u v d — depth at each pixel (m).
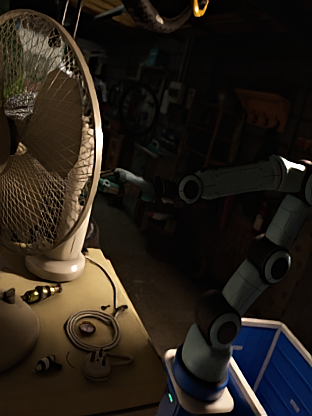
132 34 5.552
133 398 0.659
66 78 0.461
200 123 3.514
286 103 2.647
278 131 2.772
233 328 0.961
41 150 0.525
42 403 0.549
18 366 0.588
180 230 3.737
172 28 1.152
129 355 0.711
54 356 0.634
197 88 3.782
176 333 2.389
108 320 0.814
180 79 4.315
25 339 0.611
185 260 3.719
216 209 3.279
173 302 2.777
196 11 0.986
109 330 0.780
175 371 1.027
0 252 0.925
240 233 3.051
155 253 3.477
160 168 3.912
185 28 3.437
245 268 0.991
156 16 1.031
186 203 0.821
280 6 2.504
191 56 4.160
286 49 2.524
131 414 0.675
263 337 1.484
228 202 3.115
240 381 1.040
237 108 3.283
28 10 0.499
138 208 4.272
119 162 4.468
